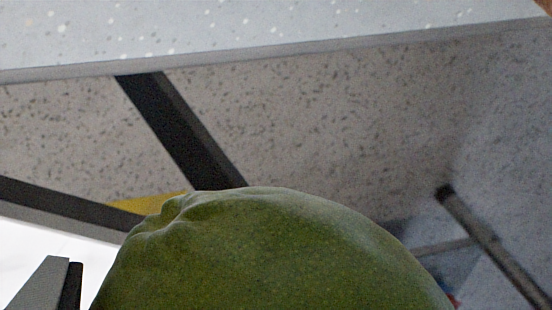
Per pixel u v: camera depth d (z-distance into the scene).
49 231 0.610
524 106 2.546
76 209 0.650
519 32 2.343
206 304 0.157
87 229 0.637
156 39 0.542
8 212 0.594
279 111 2.164
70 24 0.511
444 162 2.558
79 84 1.876
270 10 0.564
